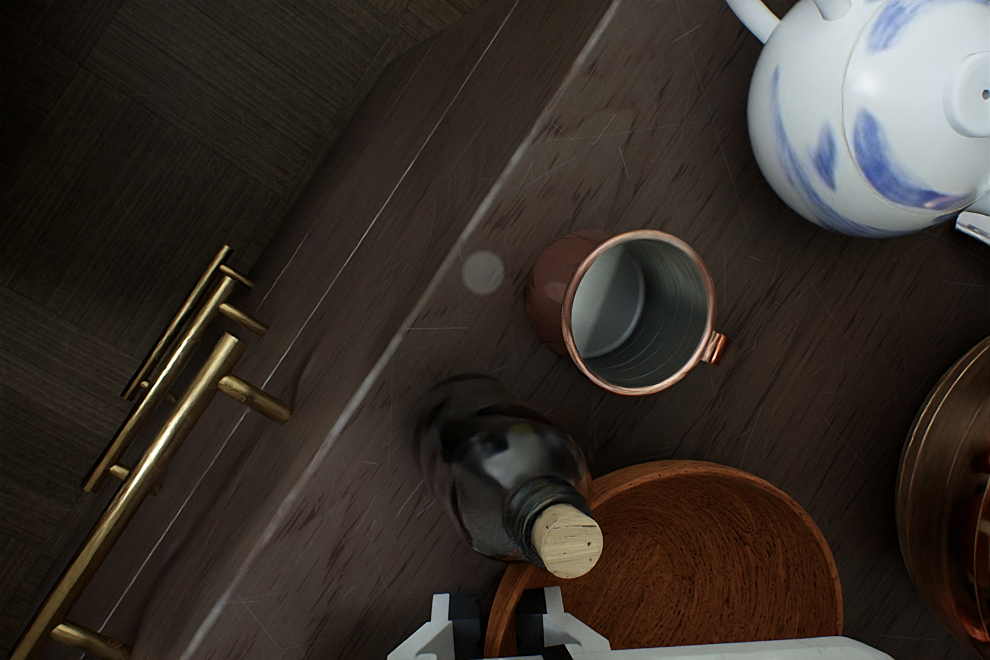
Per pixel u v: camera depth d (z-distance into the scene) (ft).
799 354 1.102
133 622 1.436
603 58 0.959
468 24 2.060
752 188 1.042
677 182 1.011
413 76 2.380
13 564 3.329
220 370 1.282
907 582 1.218
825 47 0.842
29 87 3.083
